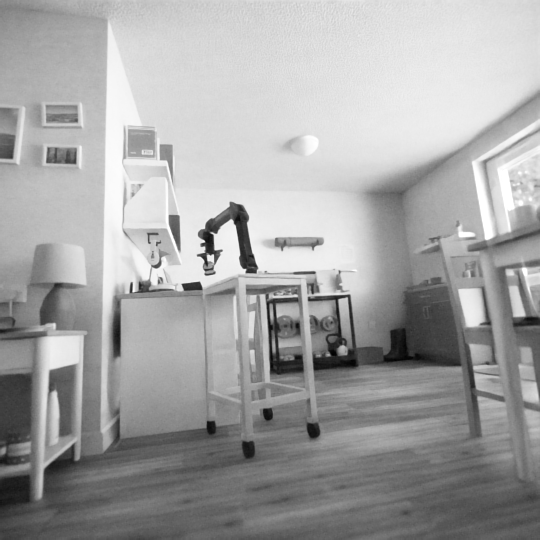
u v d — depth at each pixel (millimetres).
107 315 1684
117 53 2069
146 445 1562
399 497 957
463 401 1950
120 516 959
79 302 1594
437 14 1991
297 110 2791
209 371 1695
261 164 3673
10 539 883
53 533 897
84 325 1581
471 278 1523
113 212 1859
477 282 1521
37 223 1617
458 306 1465
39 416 1128
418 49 2242
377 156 3675
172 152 2618
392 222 4692
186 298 1875
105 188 1720
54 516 984
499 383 2367
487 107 2931
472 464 1133
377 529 818
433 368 3241
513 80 2609
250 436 1324
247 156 3482
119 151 2040
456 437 1390
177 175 3793
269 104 2692
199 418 1779
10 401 1467
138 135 2177
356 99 2705
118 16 1865
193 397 1792
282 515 907
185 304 1868
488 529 789
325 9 1910
